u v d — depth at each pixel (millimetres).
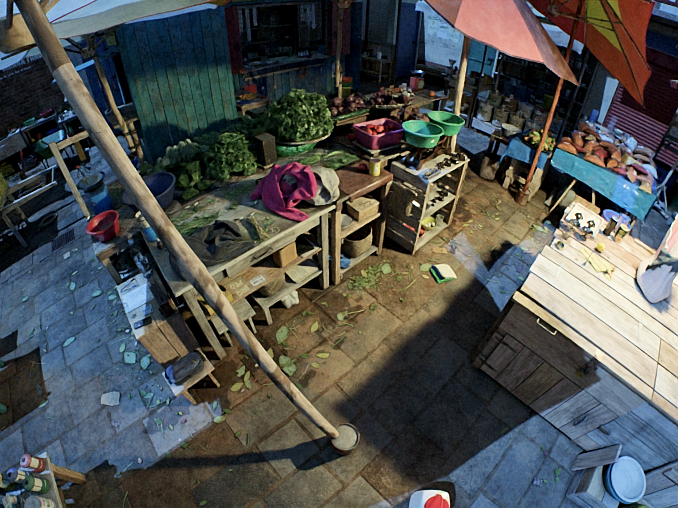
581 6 1700
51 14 892
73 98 483
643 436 1066
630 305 1380
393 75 7061
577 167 2751
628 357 1150
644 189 2245
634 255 1693
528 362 1545
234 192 2019
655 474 1016
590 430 1346
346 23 5054
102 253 1630
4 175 4347
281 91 5303
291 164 1825
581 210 2032
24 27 405
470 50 6354
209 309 1685
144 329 1561
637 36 1221
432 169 2318
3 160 4414
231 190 2037
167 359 1772
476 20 1152
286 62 4881
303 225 1885
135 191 646
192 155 2256
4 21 364
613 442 1233
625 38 1554
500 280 2527
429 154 2419
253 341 1016
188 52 2941
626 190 2415
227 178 2086
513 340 1568
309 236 2213
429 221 2962
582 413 1356
